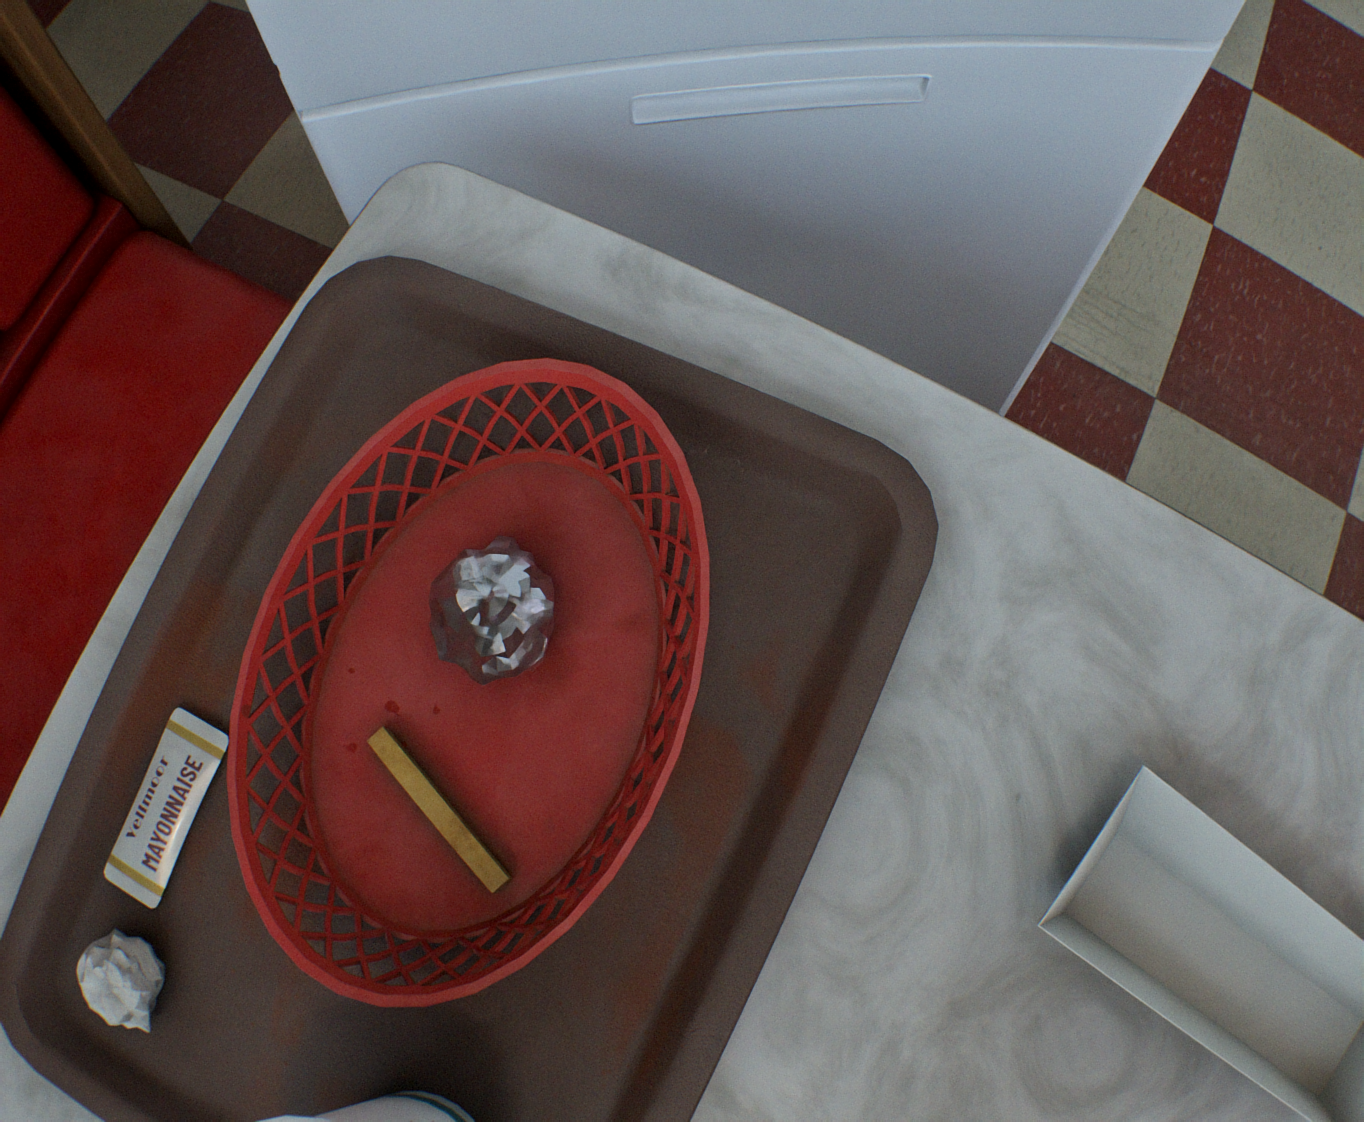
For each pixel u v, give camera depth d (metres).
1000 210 0.796
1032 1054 0.420
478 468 0.481
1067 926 0.419
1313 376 1.338
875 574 0.462
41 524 0.795
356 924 0.420
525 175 0.689
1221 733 0.456
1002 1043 0.422
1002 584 0.476
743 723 0.457
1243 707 0.459
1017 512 0.485
